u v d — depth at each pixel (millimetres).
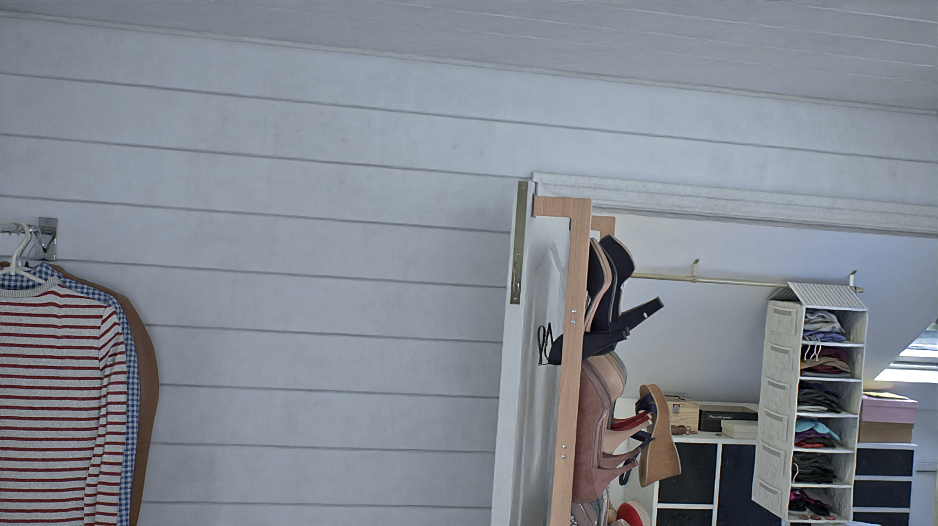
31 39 1961
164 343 2026
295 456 2083
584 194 2175
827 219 2298
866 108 2321
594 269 1574
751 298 3957
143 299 2015
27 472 1781
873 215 2317
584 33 1802
